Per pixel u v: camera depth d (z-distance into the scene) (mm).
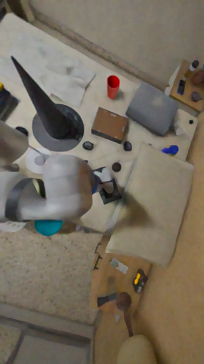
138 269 709
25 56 650
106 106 721
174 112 701
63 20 1191
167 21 926
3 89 573
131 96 754
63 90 677
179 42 1009
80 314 1132
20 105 640
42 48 673
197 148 772
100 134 667
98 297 660
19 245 1089
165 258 465
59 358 883
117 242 456
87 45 1313
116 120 673
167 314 522
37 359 837
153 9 898
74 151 670
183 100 859
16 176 118
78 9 1068
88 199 133
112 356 744
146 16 945
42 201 135
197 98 866
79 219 648
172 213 459
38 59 665
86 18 1105
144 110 664
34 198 130
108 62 1371
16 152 356
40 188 163
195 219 579
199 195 613
